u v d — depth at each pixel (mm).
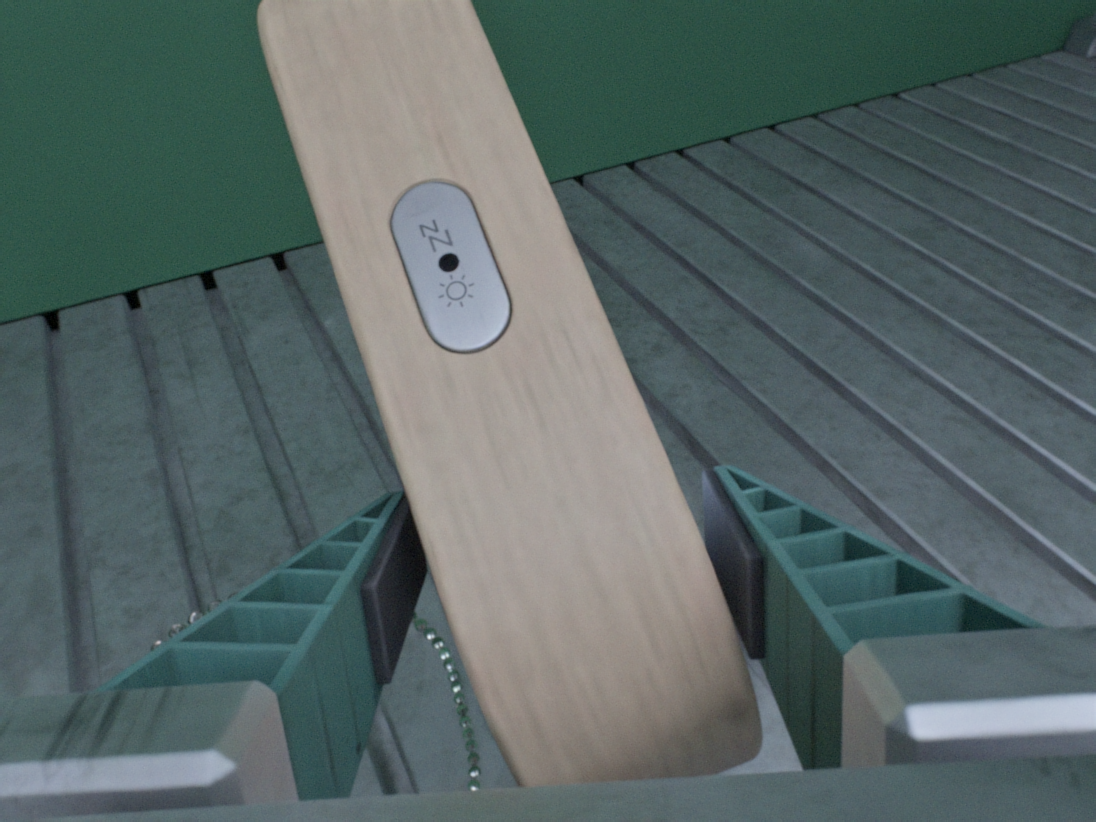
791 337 439
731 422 390
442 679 292
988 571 322
